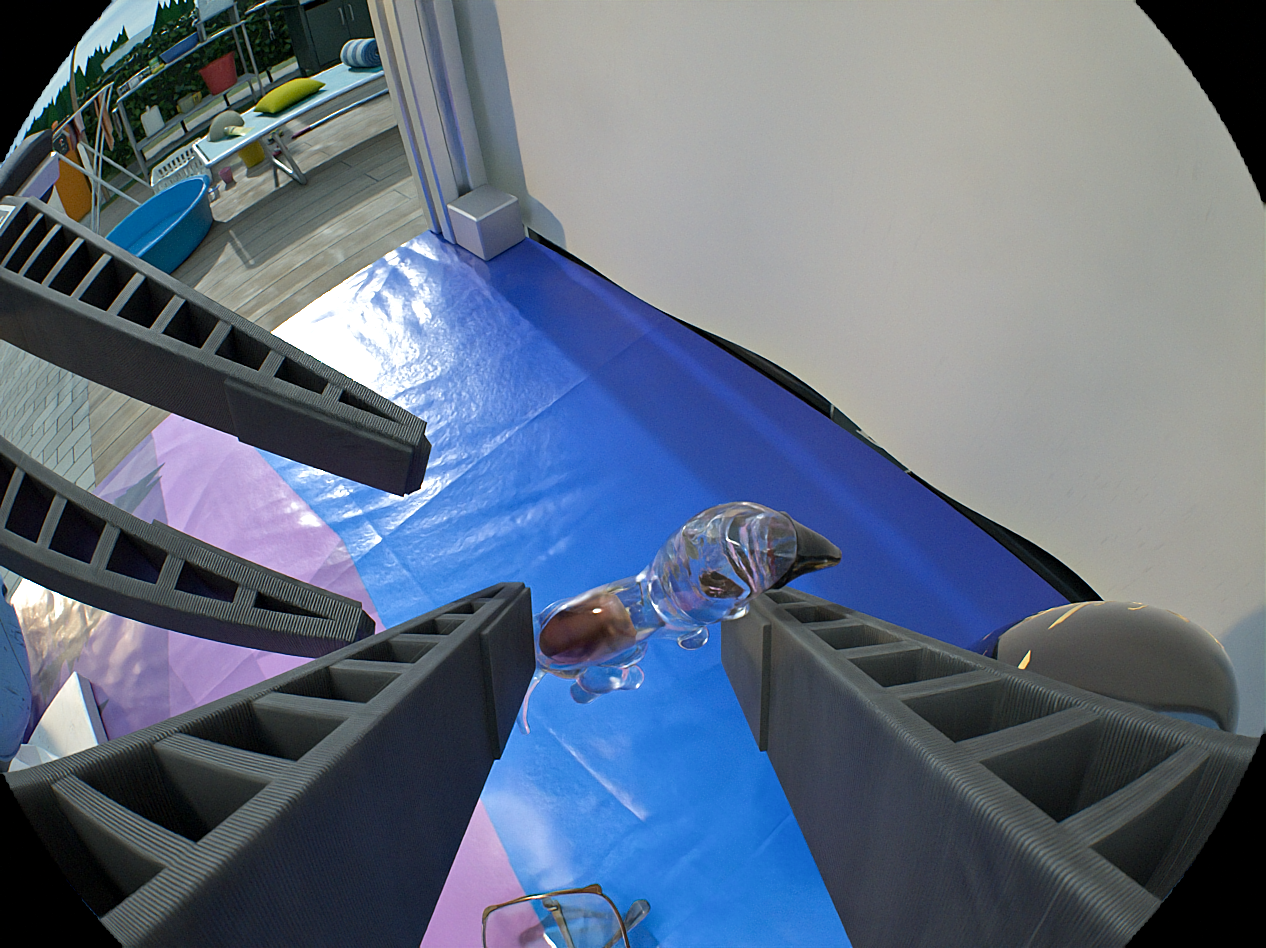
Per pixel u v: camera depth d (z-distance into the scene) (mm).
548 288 355
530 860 181
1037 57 104
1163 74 64
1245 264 82
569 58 246
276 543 261
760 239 256
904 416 251
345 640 61
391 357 329
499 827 188
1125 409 161
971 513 549
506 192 392
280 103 1760
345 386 76
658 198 276
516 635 79
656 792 195
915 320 215
